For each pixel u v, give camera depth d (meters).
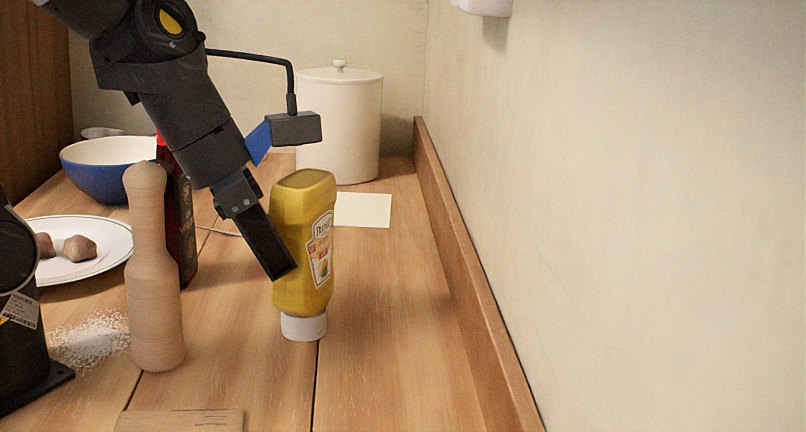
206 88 0.577
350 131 1.079
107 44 0.544
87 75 1.202
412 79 1.241
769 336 0.204
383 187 1.106
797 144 0.191
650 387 0.290
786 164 0.197
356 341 0.670
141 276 0.569
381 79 1.095
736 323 0.224
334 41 1.212
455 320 0.717
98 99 1.217
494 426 0.519
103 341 0.639
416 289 0.779
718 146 0.239
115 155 1.054
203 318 0.694
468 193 0.765
